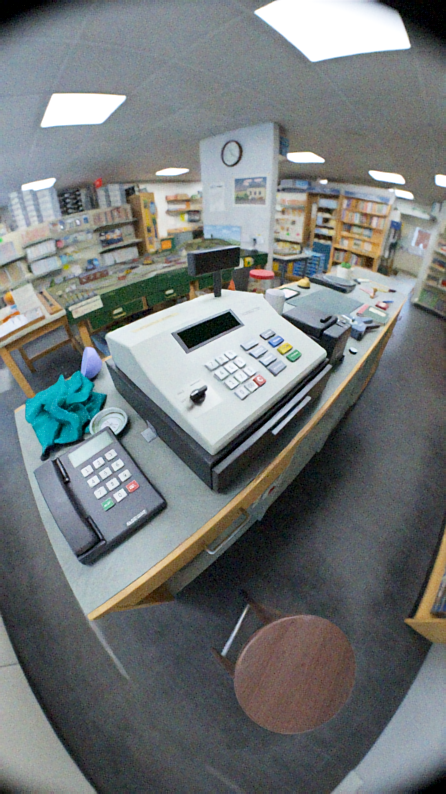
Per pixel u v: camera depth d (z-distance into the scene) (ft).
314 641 1.224
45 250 8.511
